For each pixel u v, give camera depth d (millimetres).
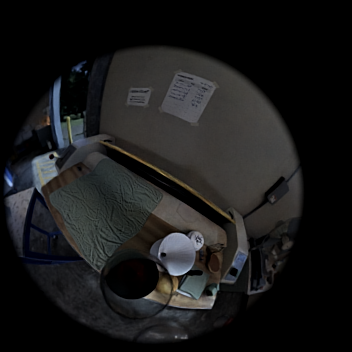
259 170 285
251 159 292
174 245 236
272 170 218
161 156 591
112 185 379
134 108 424
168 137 484
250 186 372
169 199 388
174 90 267
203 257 287
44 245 470
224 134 314
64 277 397
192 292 169
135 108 422
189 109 318
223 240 332
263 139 181
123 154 459
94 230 242
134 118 477
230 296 564
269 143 164
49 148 1427
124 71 211
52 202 218
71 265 545
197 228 346
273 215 305
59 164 317
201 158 470
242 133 249
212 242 330
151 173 502
